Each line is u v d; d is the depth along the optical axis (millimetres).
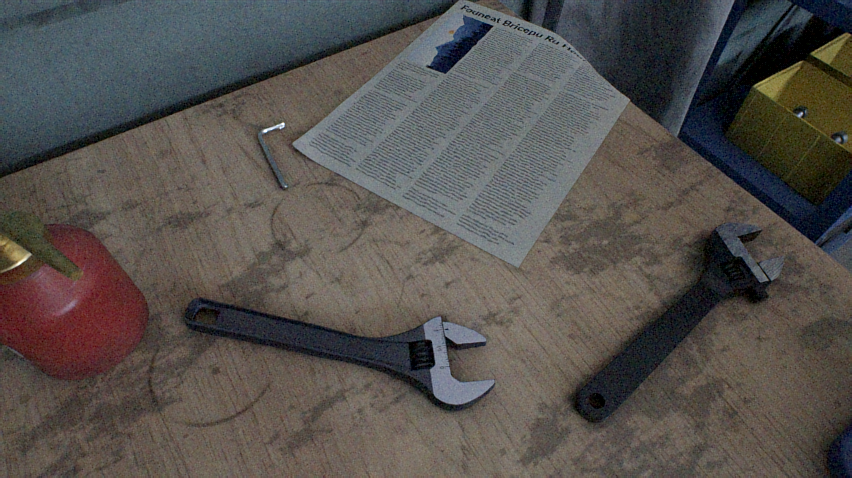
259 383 348
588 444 327
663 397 344
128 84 477
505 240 413
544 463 320
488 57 544
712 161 1091
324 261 402
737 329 371
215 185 445
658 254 407
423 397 343
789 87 1097
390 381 349
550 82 521
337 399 342
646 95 784
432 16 612
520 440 328
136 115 501
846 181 885
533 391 346
